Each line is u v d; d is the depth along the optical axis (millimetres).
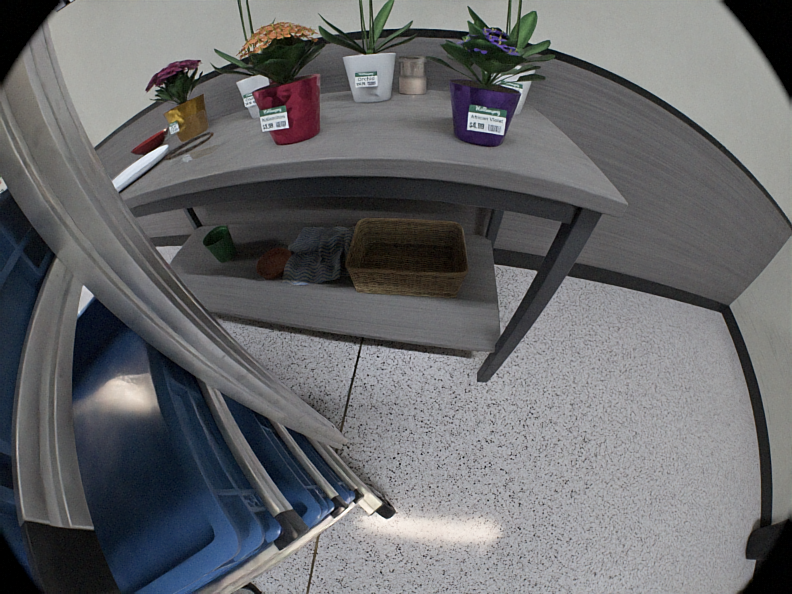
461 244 797
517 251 1106
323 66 591
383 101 496
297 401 460
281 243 1010
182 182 335
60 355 50
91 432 168
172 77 383
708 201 522
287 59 234
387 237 994
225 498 127
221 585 106
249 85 437
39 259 57
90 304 212
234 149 380
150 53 412
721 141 309
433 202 993
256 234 1062
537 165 283
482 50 202
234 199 400
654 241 813
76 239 74
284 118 296
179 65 365
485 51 200
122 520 119
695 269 811
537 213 337
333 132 362
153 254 158
